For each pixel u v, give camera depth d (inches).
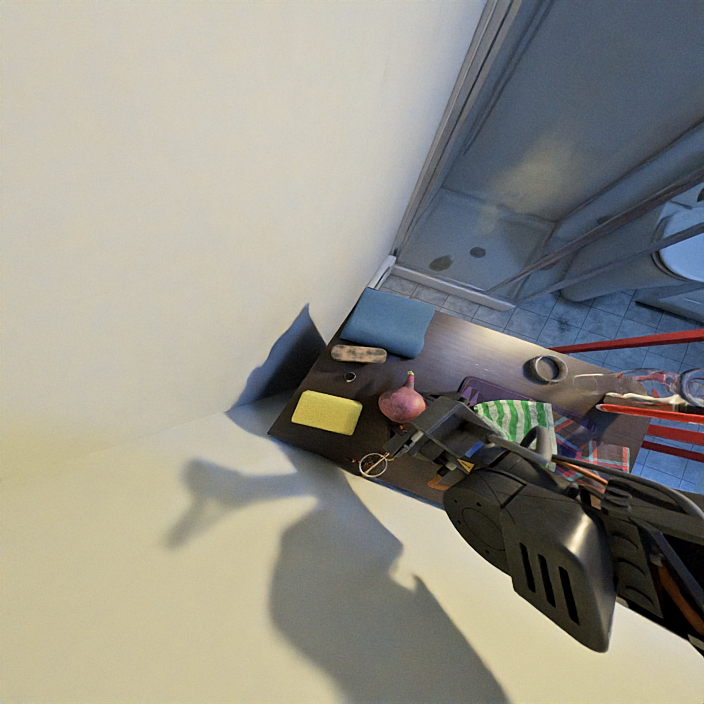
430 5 8.64
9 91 2.56
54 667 2.89
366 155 11.14
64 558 4.01
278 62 4.95
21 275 3.44
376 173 13.63
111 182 3.72
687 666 7.10
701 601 3.14
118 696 2.85
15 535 4.08
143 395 7.18
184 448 8.65
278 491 8.18
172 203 4.71
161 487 6.38
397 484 11.63
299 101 5.99
